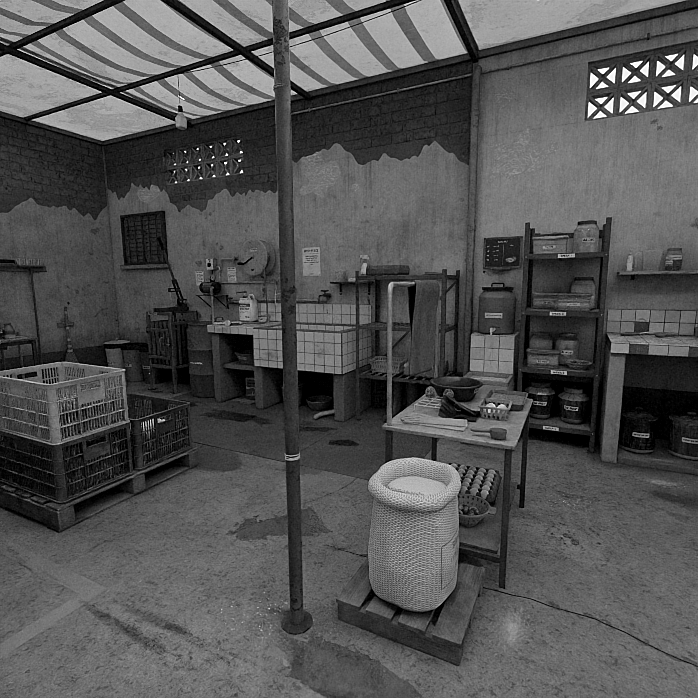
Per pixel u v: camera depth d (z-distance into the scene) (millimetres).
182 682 1344
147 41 3190
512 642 1484
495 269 3569
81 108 4467
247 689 1319
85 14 2914
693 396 3126
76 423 2203
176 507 2396
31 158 4863
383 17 2968
